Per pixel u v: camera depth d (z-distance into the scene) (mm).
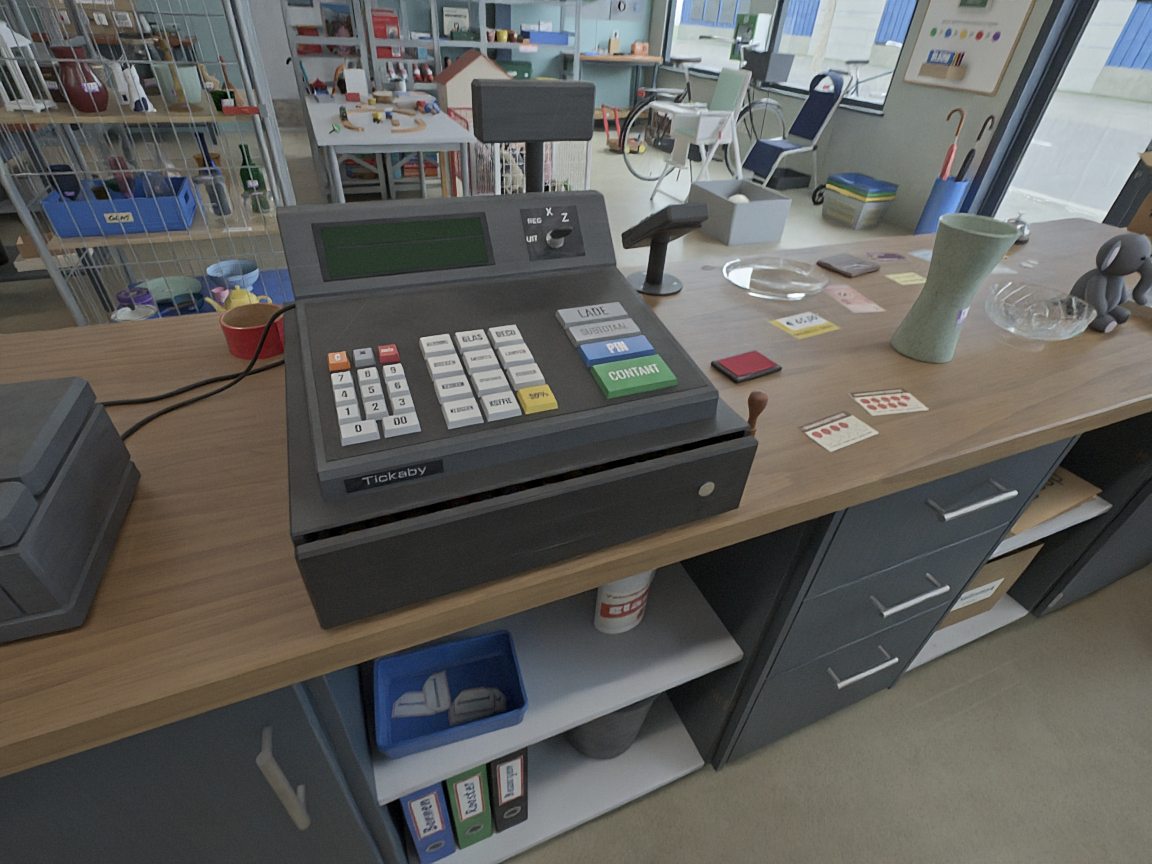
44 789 453
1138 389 857
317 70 6433
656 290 1048
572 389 518
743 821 1182
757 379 822
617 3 7103
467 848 1021
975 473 807
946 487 795
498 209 636
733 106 4380
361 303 574
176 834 557
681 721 1224
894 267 1231
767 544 820
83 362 765
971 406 794
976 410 786
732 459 536
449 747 796
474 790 897
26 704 406
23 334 816
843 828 1182
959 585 1078
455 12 6312
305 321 544
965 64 4035
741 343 910
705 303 1027
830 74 4647
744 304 1033
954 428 748
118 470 543
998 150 3976
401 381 490
